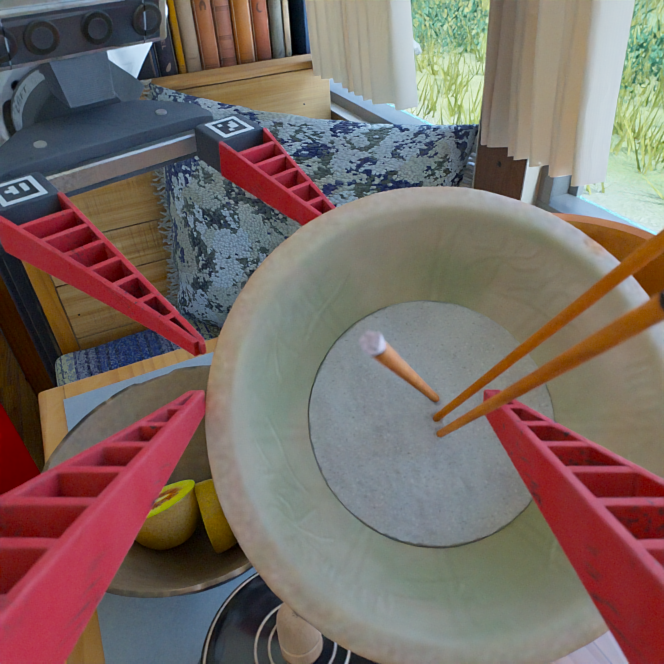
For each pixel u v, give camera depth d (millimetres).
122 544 99
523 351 122
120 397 391
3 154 254
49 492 102
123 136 274
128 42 270
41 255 220
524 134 542
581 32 449
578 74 469
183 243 887
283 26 918
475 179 675
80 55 260
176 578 351
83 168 263
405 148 681
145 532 354
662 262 454
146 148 280
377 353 64
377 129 696
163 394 405
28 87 285
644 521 90
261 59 930
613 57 443
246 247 827
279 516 159
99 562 89
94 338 1010
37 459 1438
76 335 992
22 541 80
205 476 417
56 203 241
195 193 822
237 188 783
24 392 1638
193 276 902
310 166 724
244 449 158
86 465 111
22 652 68
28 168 252
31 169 253
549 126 522
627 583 77
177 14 845
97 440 379
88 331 998
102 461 116
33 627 70
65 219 231
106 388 532
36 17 236
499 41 520
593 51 439
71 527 84
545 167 599
